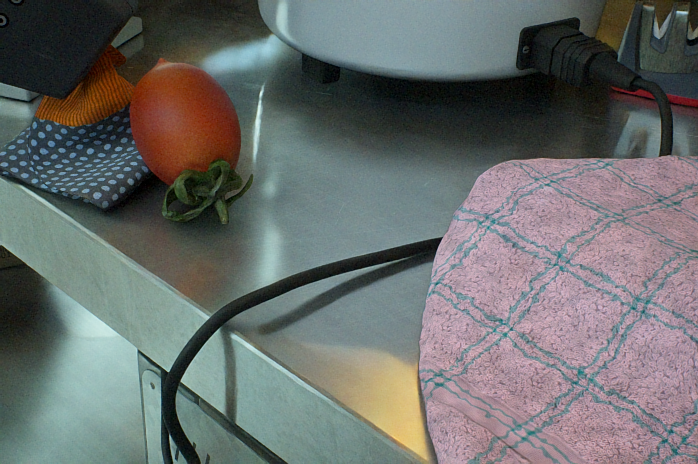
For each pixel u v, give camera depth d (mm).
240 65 730
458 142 636
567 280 448
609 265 445
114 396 1341
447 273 468
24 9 512
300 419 444
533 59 640
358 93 696
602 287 440
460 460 375
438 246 494
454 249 478
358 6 626
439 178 595
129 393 1348
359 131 644
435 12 616
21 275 1573
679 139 653
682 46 692
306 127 646
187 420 975
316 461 446
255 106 671
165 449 755
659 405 408
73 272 554
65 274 562
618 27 830
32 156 577
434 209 563
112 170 560
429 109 677
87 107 562
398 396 427
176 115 526
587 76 613
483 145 634
